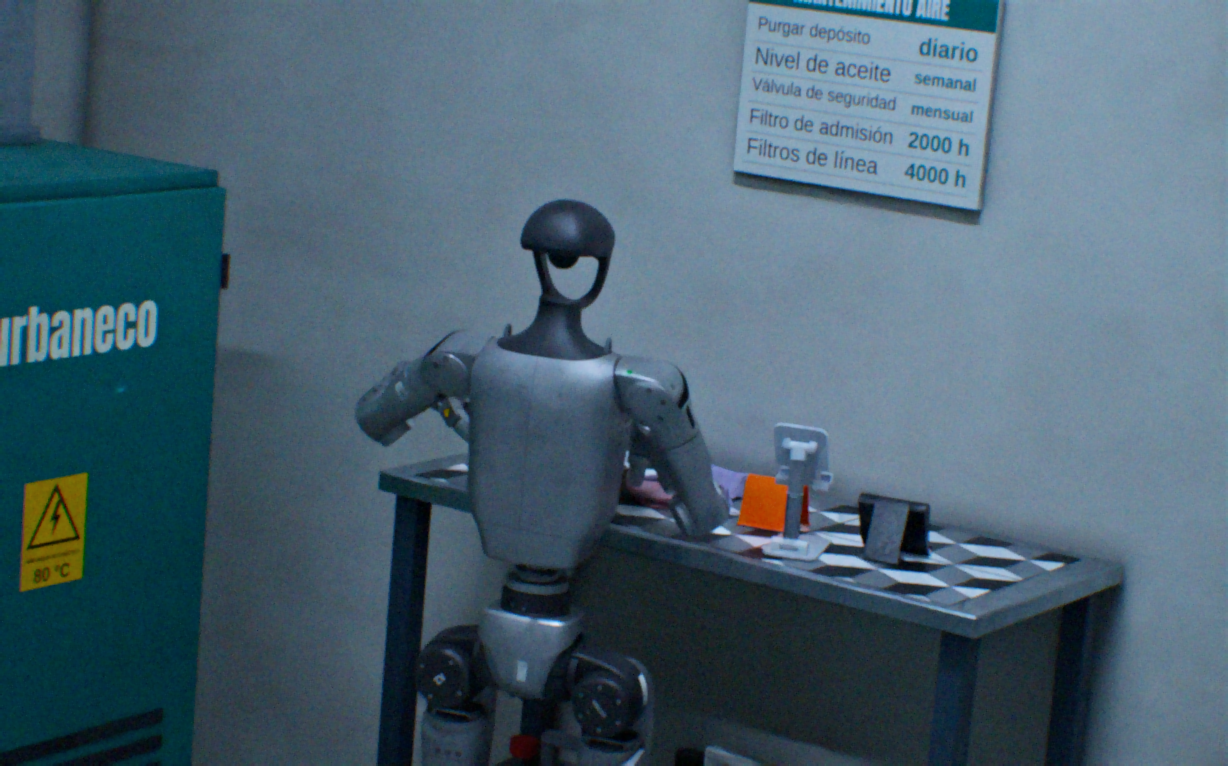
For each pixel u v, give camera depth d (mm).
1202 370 4181
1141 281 4218
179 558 4380
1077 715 4271
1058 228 4282
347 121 4991
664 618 4737
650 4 4631
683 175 4630
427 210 4917
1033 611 4036
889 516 4145
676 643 4729
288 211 5084
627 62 4666
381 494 5034
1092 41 4222
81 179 4115
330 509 5100
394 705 4487
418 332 4954
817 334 4525
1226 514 4183
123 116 5274
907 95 4376
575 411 3973
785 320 4554
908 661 4495
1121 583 4285
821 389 4531
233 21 5108
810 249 4516
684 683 4728
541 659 4054
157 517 4324
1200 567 4213
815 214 4505
